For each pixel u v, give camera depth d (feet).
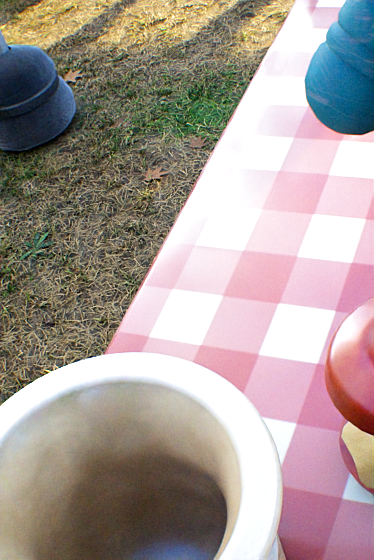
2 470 0.765
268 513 0.658
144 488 0.908
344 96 0.331
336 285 1.217
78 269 5.805
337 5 1.779
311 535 0.958
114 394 0.796
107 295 5.566
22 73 6.545
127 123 6.922
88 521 0.896
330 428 1.054
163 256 1.350
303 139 1.470
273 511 0.658
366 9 0.316
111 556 0.940
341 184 1.364
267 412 1.096
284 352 1.157
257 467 0.690
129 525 0.946
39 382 0.807
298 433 1.061
